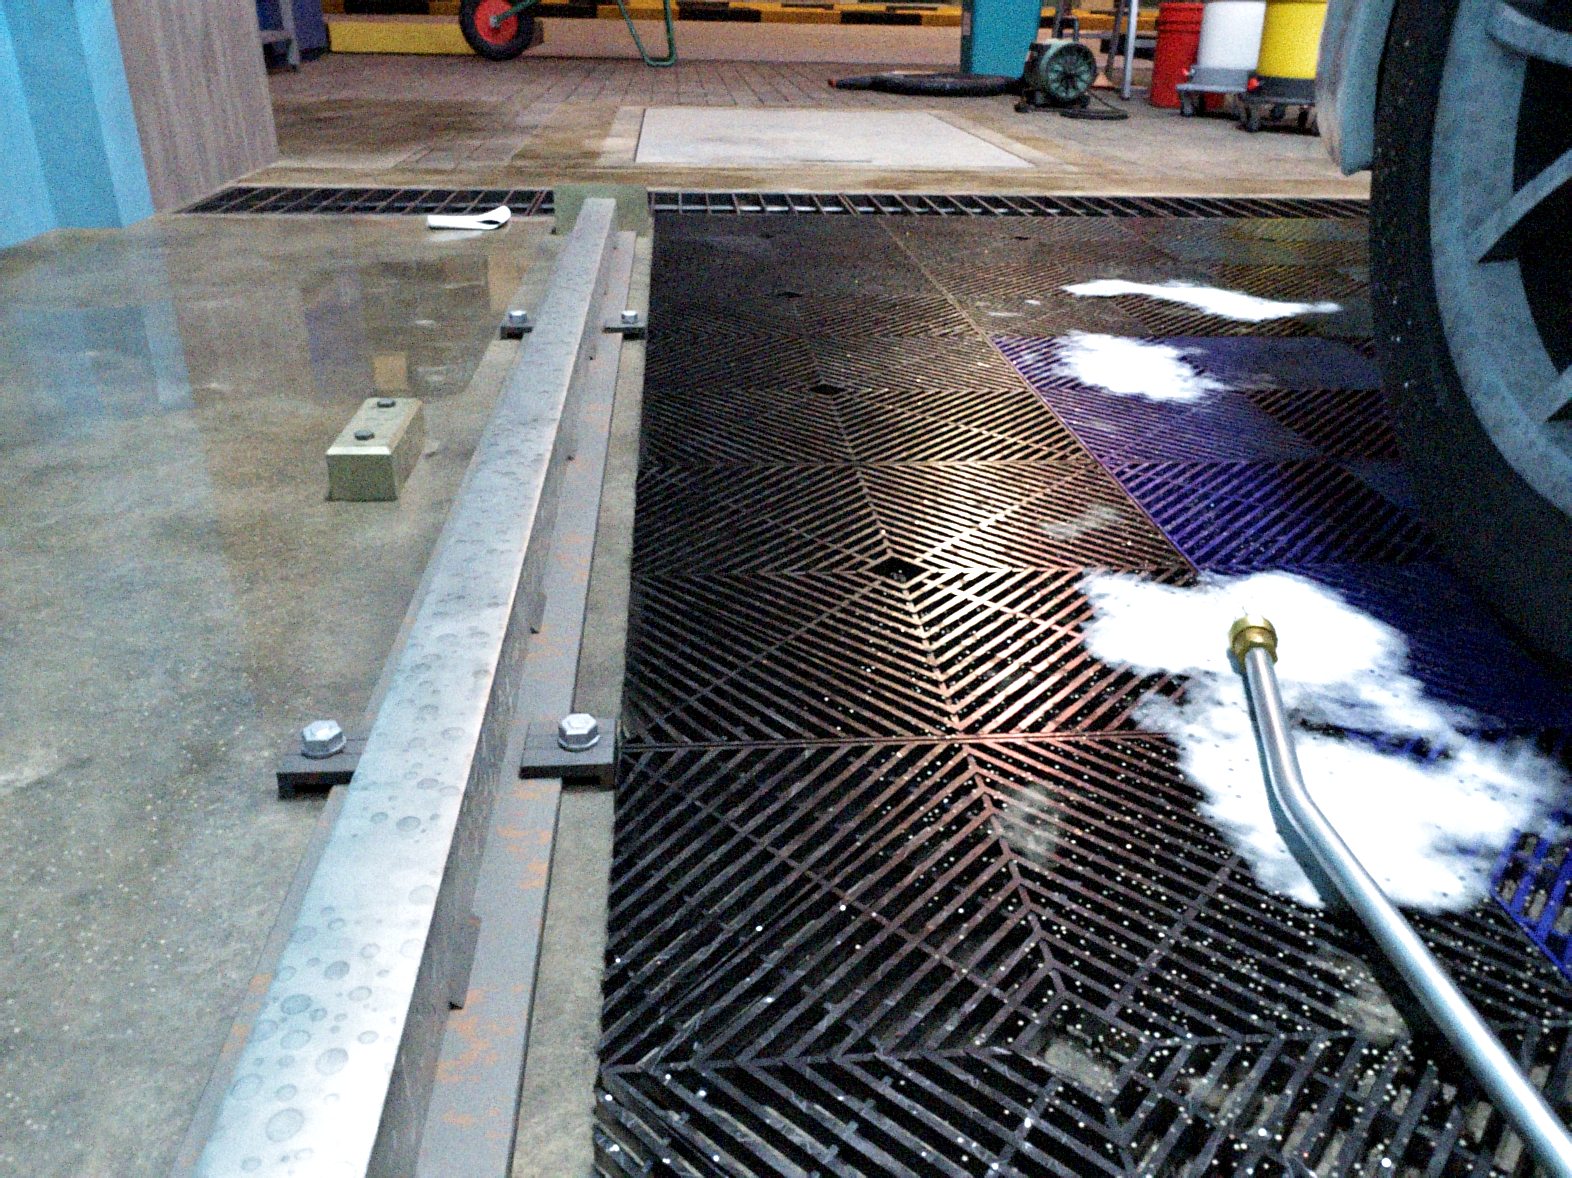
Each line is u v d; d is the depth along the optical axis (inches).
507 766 23.57
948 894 20.24
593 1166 15.98
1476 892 20.34
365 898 17.19
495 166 103.82
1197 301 59.03
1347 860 19.50
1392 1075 16.73
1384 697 25.72
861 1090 16.50
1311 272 67.00
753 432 40.53
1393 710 25.24
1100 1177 15.35
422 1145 15.85
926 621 28.60
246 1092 14.15
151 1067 17.28
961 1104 16.14
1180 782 22.90
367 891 17.32
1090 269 66.24
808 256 67.70
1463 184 29.29
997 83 187.96
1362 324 56.14
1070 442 40.47
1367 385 47.18
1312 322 56.24
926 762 23.31
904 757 23.52
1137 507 35.30
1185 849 21.12
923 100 178.78
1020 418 43.05
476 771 20.57
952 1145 15.64
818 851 20.83
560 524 34.23
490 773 22.05
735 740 24.06
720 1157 15.33
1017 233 75.99
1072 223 79.70
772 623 28.30
